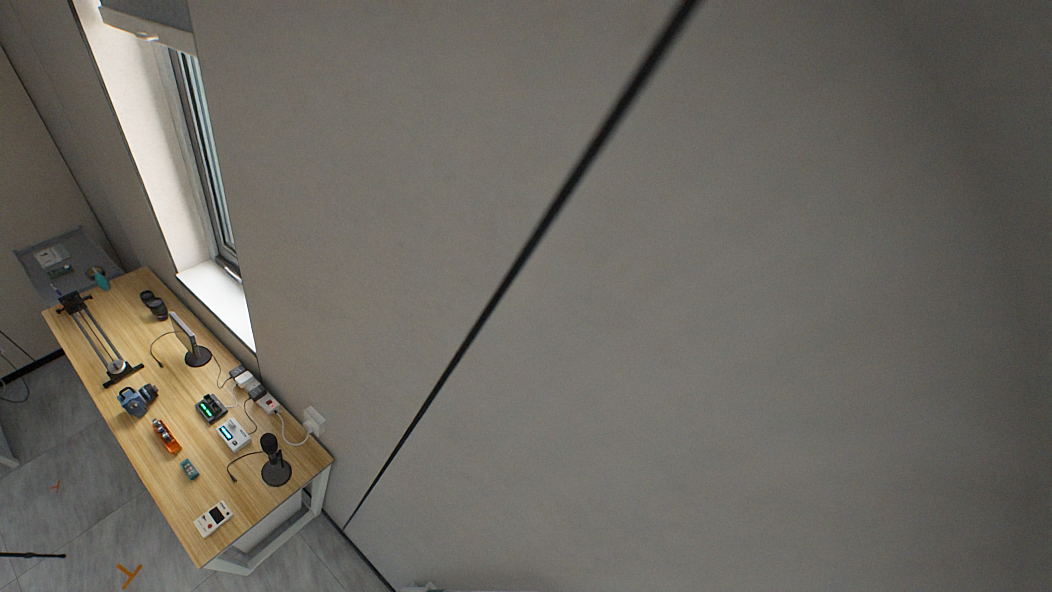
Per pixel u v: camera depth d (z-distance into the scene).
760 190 0.181
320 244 0.522
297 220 0.530
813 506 0.241
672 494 0.321
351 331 0.602
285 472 1.060
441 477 0.658
